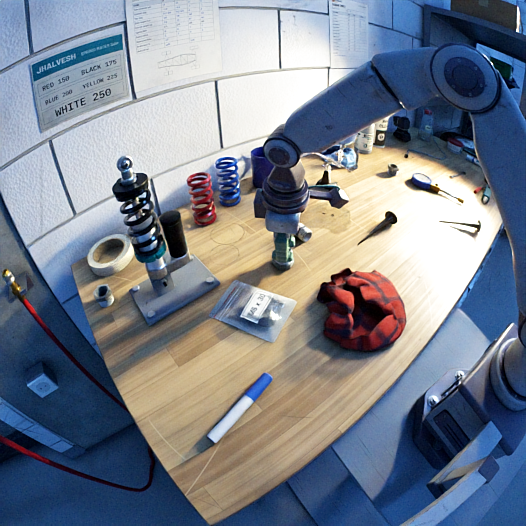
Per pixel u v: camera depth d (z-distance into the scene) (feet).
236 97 2.181
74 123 1.479
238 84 2.108
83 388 2.846
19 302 1.842
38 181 1.517
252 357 1.493
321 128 0.992
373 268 1.889
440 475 0.847
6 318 1.790
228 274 1.887
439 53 0.531
